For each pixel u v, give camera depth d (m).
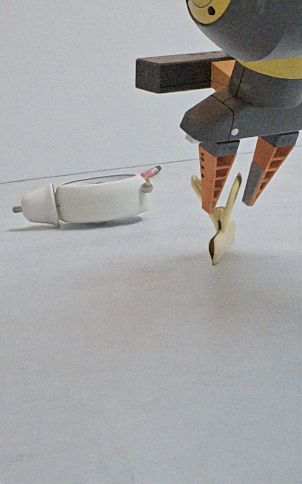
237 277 0.898
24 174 1.743
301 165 1.633
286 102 0.914
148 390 0.621
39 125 1.743
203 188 0.974
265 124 0.933
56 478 0.503
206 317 0.775
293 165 1.641
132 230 1.175
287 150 0.981
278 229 1.106
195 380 0.632
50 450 0.540
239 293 0.840
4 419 0.592
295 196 1.323
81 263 1.014
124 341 0.730
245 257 0.978
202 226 1.163
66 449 0.539
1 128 1.721
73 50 1.748
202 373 0.645
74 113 1.761
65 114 1.756
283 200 1.299
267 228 1.117
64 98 1.752
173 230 1.153
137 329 0.758
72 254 1.064
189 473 0.496
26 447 0.547
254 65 0.878
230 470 0.495
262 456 0.509
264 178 0.993
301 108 0.943
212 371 0.647
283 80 0.899
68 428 0.569
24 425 0.580
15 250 1.113
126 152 1.801
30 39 1.721
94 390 0.630
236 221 1.176
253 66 0.894
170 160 1.830
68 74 1.750
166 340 0.724
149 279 0.919
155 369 0.660
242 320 0.759
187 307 0.810
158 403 0.597
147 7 1.785
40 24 1.724
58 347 0.729
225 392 0.606
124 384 0.636
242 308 0.793
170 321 0.773
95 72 1.766
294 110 0.940
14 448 0.547
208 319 0.769
